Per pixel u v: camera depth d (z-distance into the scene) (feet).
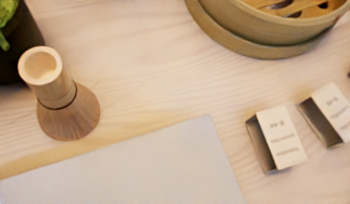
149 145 0.854
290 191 1.079
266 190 1.069
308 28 1.060
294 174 1.102
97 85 1.114
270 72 1.227
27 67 0.745
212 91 1.166
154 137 0.864
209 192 0.834
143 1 1.258
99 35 1.181
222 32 1.169
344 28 1.350
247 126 1.134
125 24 1.212
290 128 1.037
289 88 1.215
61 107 0.866
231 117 1.142
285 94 1.203
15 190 0.773
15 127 1.028
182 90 1.151
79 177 0.803
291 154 1.007
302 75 1.242
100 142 1.048
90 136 1.051
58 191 0.785
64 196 0.783
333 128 1.178
